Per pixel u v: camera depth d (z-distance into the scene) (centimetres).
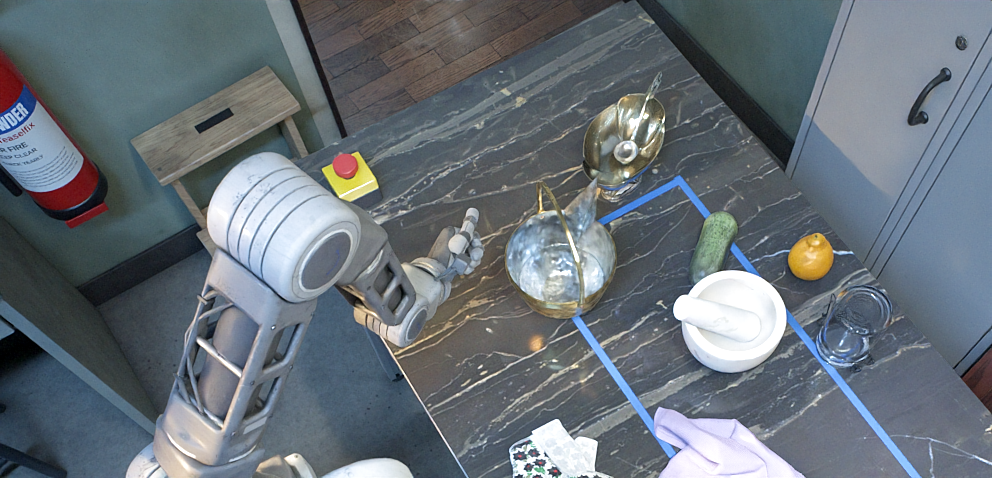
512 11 259.6
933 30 126.7
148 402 211.9
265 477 107.6
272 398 85.8
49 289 187.5
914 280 162.1
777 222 141.8
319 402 216.0
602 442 128.7
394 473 58.9
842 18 140.5
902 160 147.1
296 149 209.5
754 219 142.0
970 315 154.4
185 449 84.3
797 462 127.4
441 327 135.6
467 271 119.5
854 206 164.9
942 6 123.1
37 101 161.1
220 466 86.5
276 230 69.8
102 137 189.1
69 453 211.8
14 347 220.3
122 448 212.2
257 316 74.6
